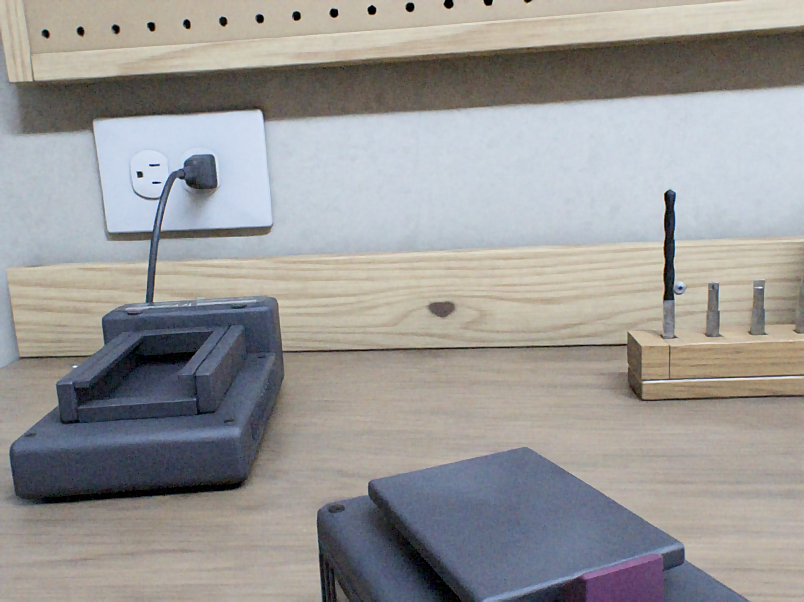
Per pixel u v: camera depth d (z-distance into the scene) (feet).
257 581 0.919
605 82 1.789
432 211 1.896
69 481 1.141
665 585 0.583
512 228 1.879
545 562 0.553
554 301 1.832
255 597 0.887
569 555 0.560
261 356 1.519
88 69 1.833
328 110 1.879
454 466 0.723
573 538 0.583
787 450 1.204
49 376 1.849
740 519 1.002
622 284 1.805
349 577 0.658
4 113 1.983
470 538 0.591
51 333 2.010
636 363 1.474
